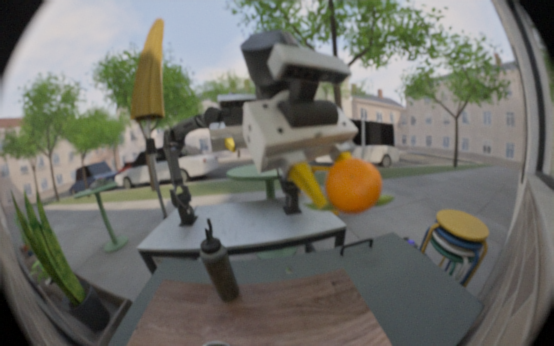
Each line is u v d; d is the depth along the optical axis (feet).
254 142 0.488
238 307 0.885
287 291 1.038
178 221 2.077
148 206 7.483
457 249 1.036
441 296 0.570
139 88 2.319
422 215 4.567
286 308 0.881
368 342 0.511
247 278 1.192
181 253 1.447
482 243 0.754
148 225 5.180
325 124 0.506
